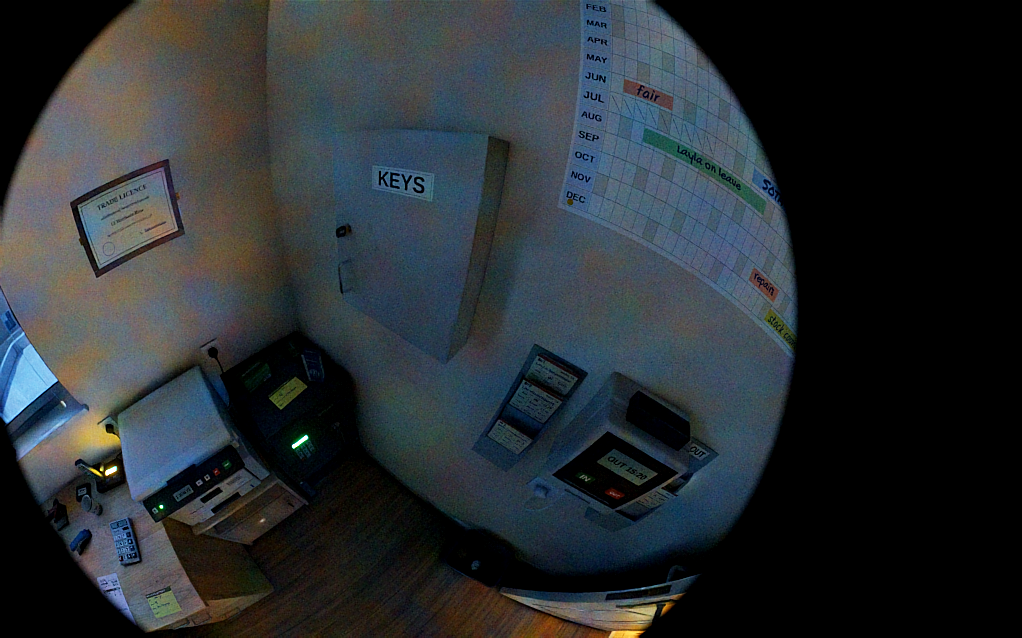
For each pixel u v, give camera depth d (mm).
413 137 304
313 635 534
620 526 307
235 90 518
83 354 435
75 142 214
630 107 152
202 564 453
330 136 513
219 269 790
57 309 326
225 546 710
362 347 846
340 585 804
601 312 301
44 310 282
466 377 565
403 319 497
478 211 297
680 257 185
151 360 675
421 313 454
